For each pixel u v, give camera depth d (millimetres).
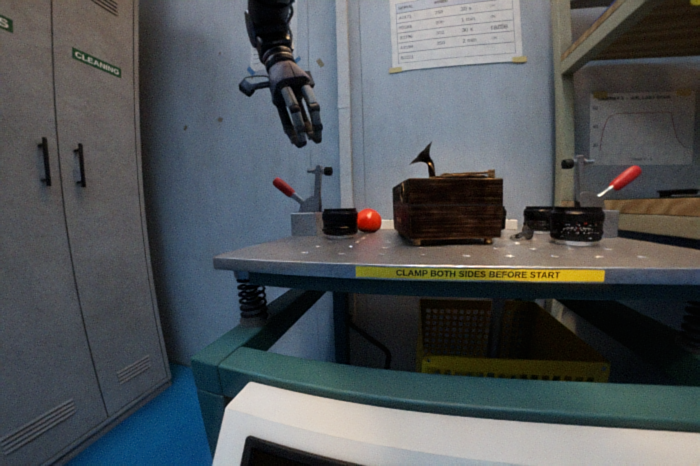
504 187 722
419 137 771
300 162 884
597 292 209
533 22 635
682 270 172
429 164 441
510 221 526
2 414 517
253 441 181
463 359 354
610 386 187
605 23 416
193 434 791
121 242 853
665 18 390
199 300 1098
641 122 559
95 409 730
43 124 612
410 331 856
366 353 910
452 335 819
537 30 635
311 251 325
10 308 550
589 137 602
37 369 595
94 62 724
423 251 302
